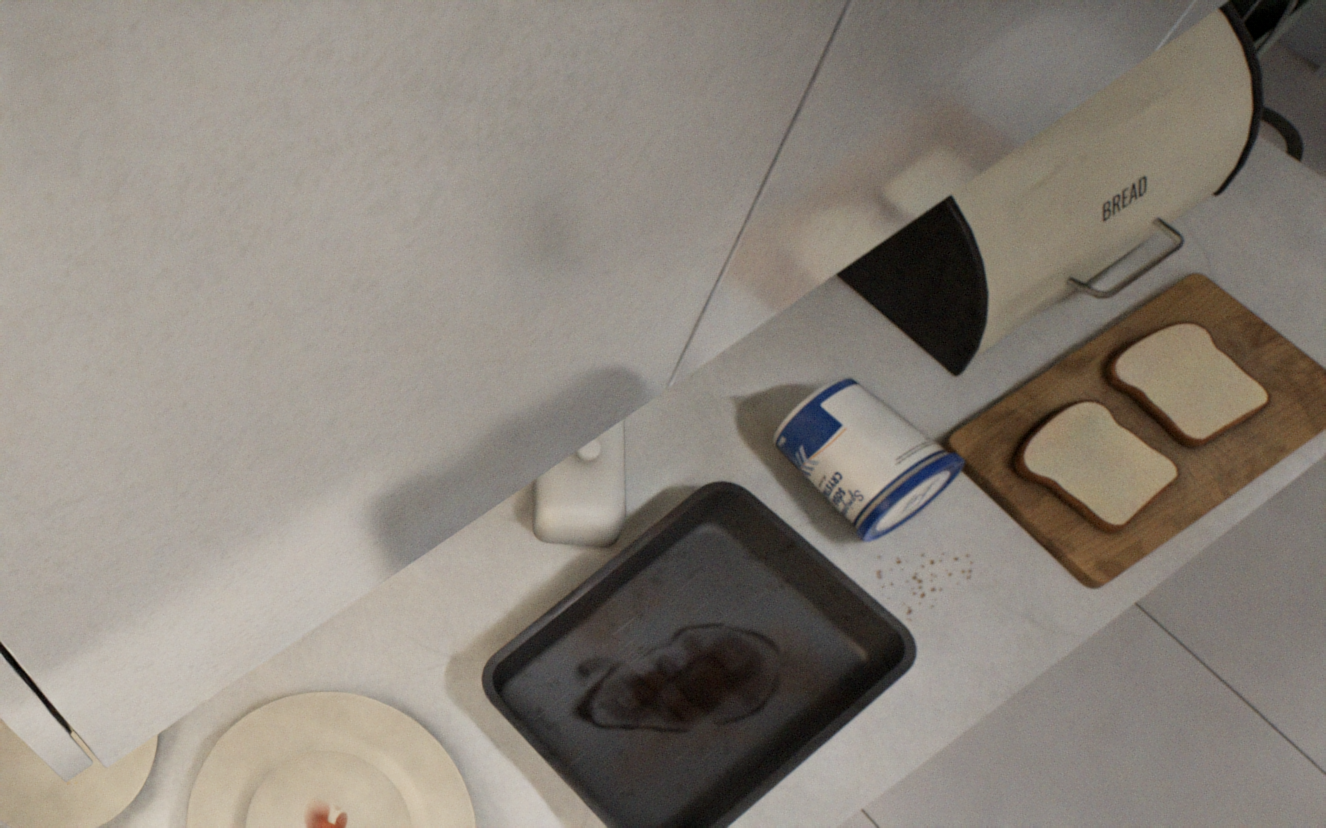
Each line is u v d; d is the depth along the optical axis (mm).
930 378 1161
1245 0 1497
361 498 526
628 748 1075
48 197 269
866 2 419
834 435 1068
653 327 563
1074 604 1047
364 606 1183
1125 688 1815
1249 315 1103
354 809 1098
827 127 489
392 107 313
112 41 243
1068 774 1783
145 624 503
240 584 527
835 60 442
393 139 325
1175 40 1073
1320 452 1055
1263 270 1136
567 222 424
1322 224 1142
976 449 1105
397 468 522
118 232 292
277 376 395
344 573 595
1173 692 1798
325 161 316
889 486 1030
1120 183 1080
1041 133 1062
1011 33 524
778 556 1095
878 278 1175
